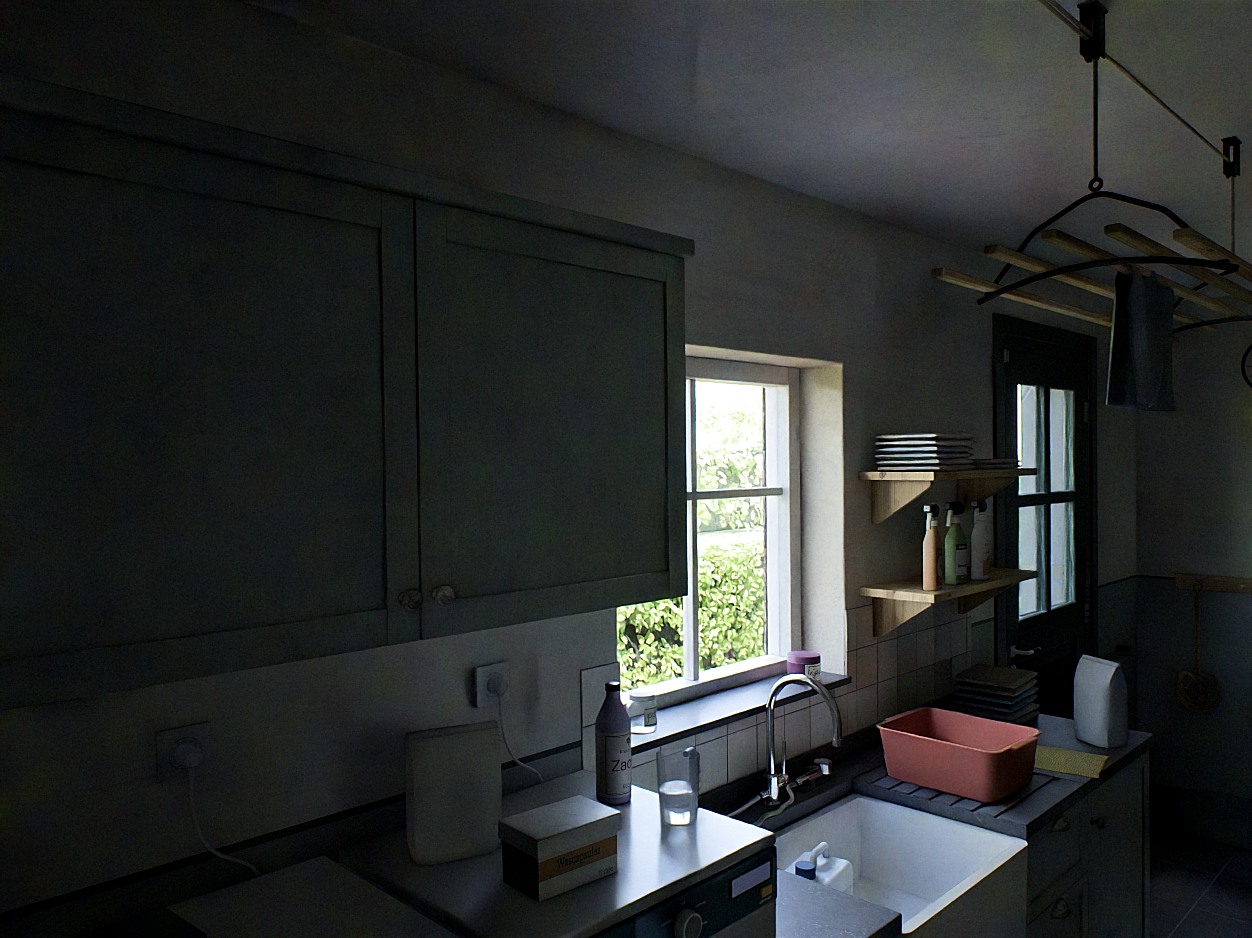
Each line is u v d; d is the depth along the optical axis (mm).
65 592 1095
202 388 1205
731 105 2082
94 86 1423
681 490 1855
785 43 1774
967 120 2192
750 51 1807
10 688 1049
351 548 1355
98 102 1097
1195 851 4348
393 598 1395
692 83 1958
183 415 1188
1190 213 3065
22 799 1359
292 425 1291
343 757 1719
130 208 1144
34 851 1370
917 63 1872
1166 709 4879
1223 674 4694
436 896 1472
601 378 1709
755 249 2601
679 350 1849
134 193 1147
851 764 2842
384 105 1776
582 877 1504
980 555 3115
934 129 2250
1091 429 4455
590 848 1514
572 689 2120
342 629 1337
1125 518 4849
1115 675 2968
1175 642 4844
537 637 2047
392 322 1393
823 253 2842
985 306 3651
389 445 1390
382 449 1390
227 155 1220
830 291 2870
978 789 2513
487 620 1518
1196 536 4767
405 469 1409
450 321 1475
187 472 1192
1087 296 4447
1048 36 1758
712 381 2786
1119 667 2970
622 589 1738
